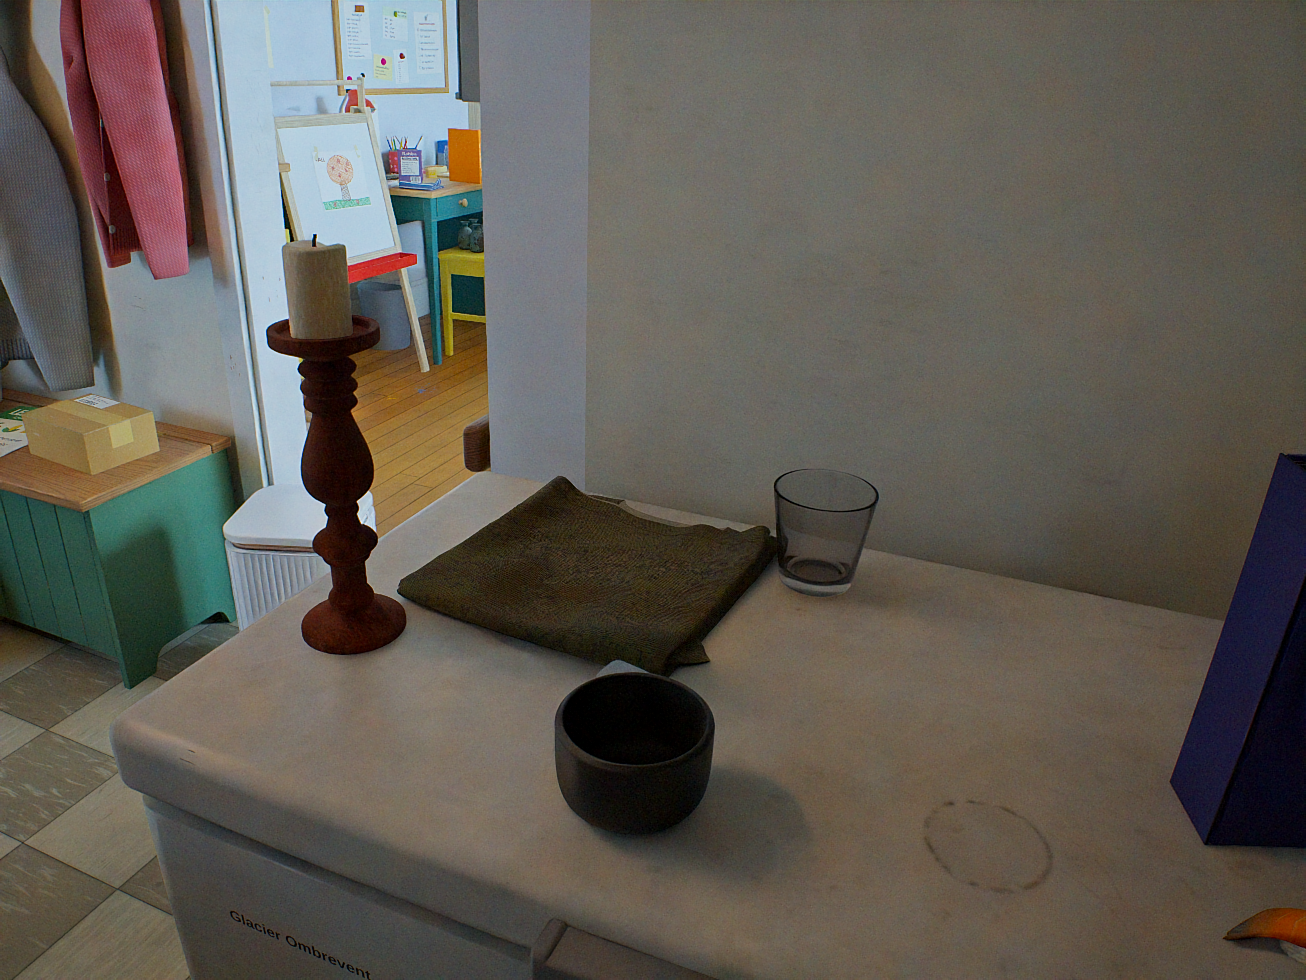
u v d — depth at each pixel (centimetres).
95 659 204.4
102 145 175.3
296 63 376.3
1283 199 71.0
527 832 52.1
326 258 57.7
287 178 328.7
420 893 52.6
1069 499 85.9
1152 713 64.1
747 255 88.8
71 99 170.9
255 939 62.3
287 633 69.1
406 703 62.2
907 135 79.7
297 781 55.0
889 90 78.9
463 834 51.8
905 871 50.5
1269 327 74.7
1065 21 72.2
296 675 64.4
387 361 415.3
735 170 86.2
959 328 84.0
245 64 179.0
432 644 68.7
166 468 192.7
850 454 92.3
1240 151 71.0
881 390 88.8
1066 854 51.9
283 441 209.8
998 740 61.0
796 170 84.2
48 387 227.5
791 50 80.6
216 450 204.9
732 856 51.1
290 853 56.3
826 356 89.5
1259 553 49.6
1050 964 45.1
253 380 199.9
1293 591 46.2
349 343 58.9
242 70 178.6
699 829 52.9
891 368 87.6
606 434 101.7
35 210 195.3
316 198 342.9
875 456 91.4
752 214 87.1
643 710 57.5
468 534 84.8
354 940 57.7
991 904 48.5
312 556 176.6
